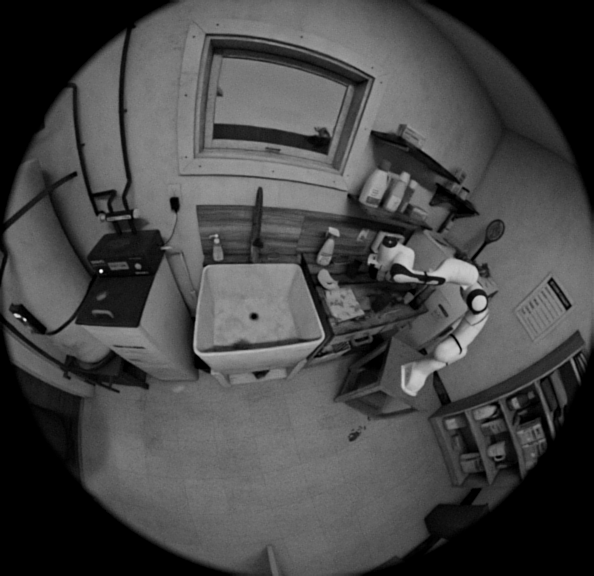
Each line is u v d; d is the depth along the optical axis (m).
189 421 0.922
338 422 1.175
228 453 0.842
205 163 0.617
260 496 0.649
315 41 0.316
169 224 0.779
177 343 0.875
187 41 0.205
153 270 0.647
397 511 0.544
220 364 0.719
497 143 0.694
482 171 0.924
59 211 0.389
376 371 1.581
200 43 0.232
